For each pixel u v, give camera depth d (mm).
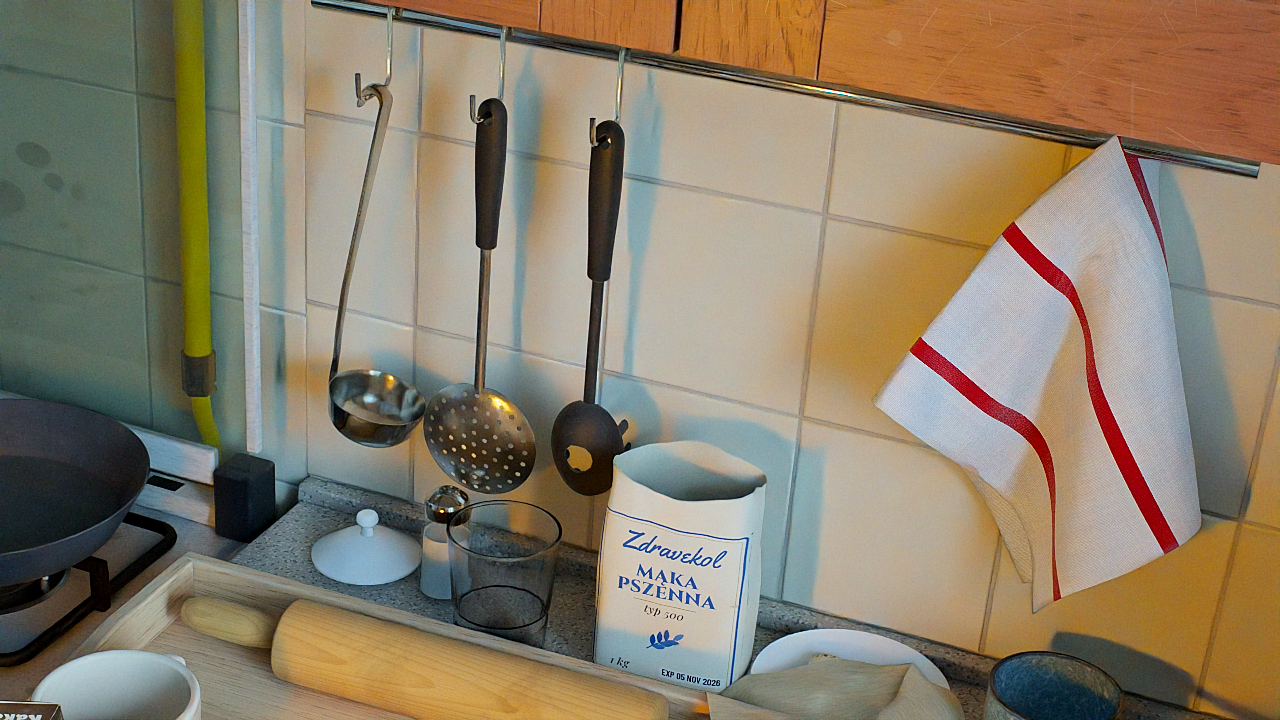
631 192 1314
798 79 1192
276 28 1371
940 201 1233
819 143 1249
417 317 1421
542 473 1433
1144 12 817
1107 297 1142
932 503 1319
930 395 1175
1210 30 810
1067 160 1193
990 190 1217
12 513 1415
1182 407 1163
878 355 1291
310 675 1233
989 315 1170
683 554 1254
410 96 1351
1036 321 1168
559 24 923
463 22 1264
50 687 1132
